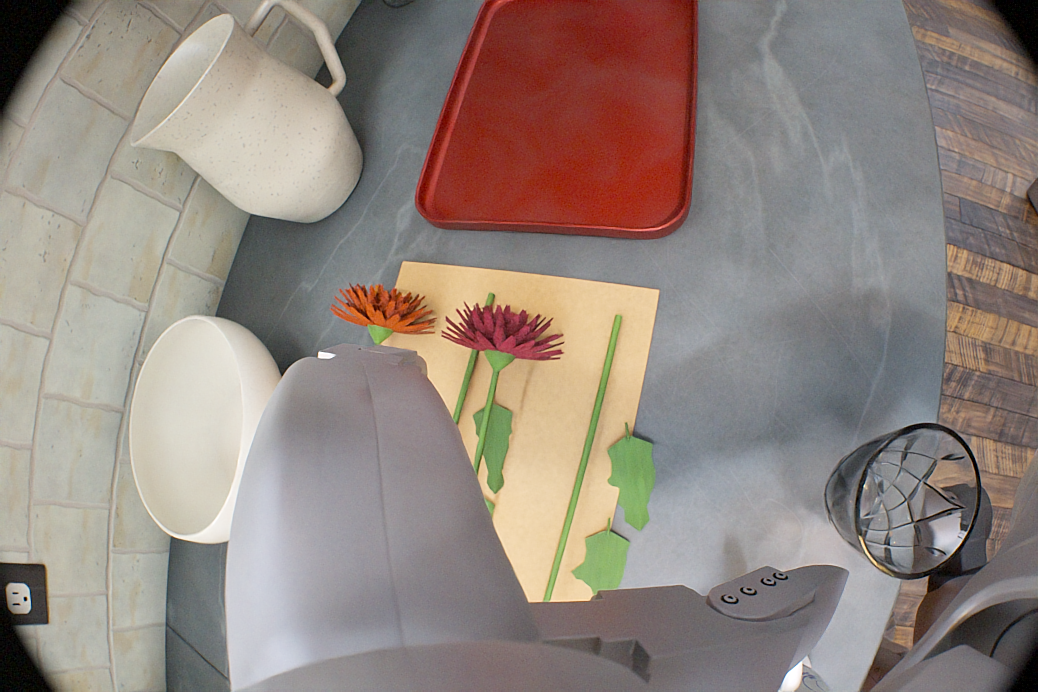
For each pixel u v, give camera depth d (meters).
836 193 0.314
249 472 0.064
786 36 0.348
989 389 0.941
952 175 1.061
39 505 0.285
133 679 0.368
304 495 0.056
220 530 0.312
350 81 0.489
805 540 0.279
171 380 0.401
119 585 0.371
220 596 0.406
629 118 0.368
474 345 0.314
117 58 0.278
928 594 0.397
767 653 0.072
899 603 0.920
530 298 0.366
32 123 0.223
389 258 0.414
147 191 0.361
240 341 0.337
